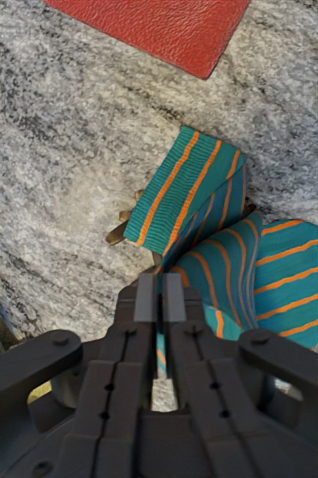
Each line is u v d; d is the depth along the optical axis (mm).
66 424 58
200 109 277
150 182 259
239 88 283
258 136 284
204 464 58
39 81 256
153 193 255
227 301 191
